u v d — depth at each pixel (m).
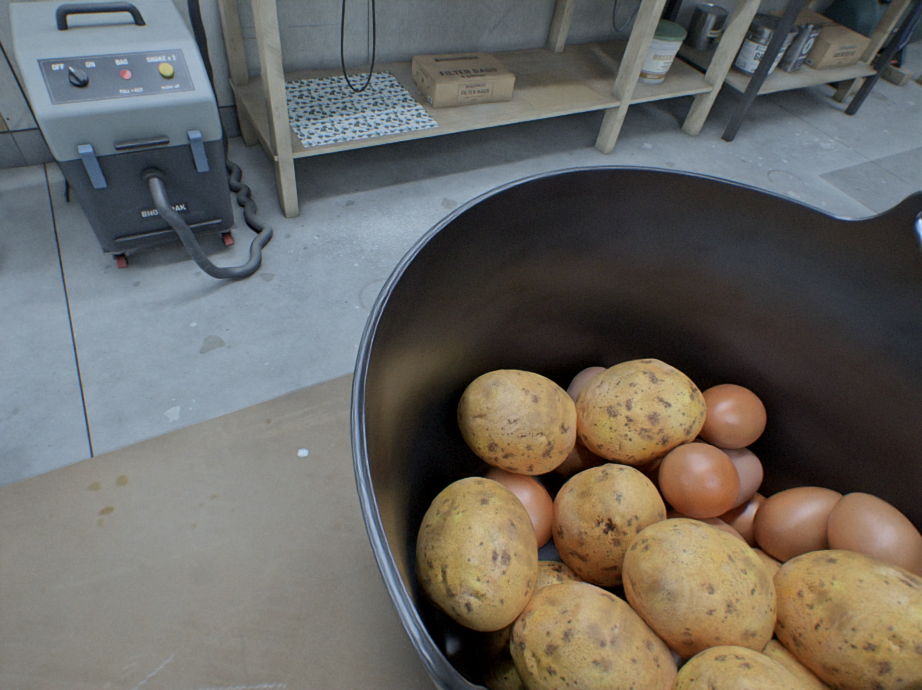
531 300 0.358
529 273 0.342
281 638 0.348
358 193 2.020
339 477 0.423
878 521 0.301
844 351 0.346
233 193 1.933
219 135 1.455
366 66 2.182
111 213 1.469
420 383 0.295
